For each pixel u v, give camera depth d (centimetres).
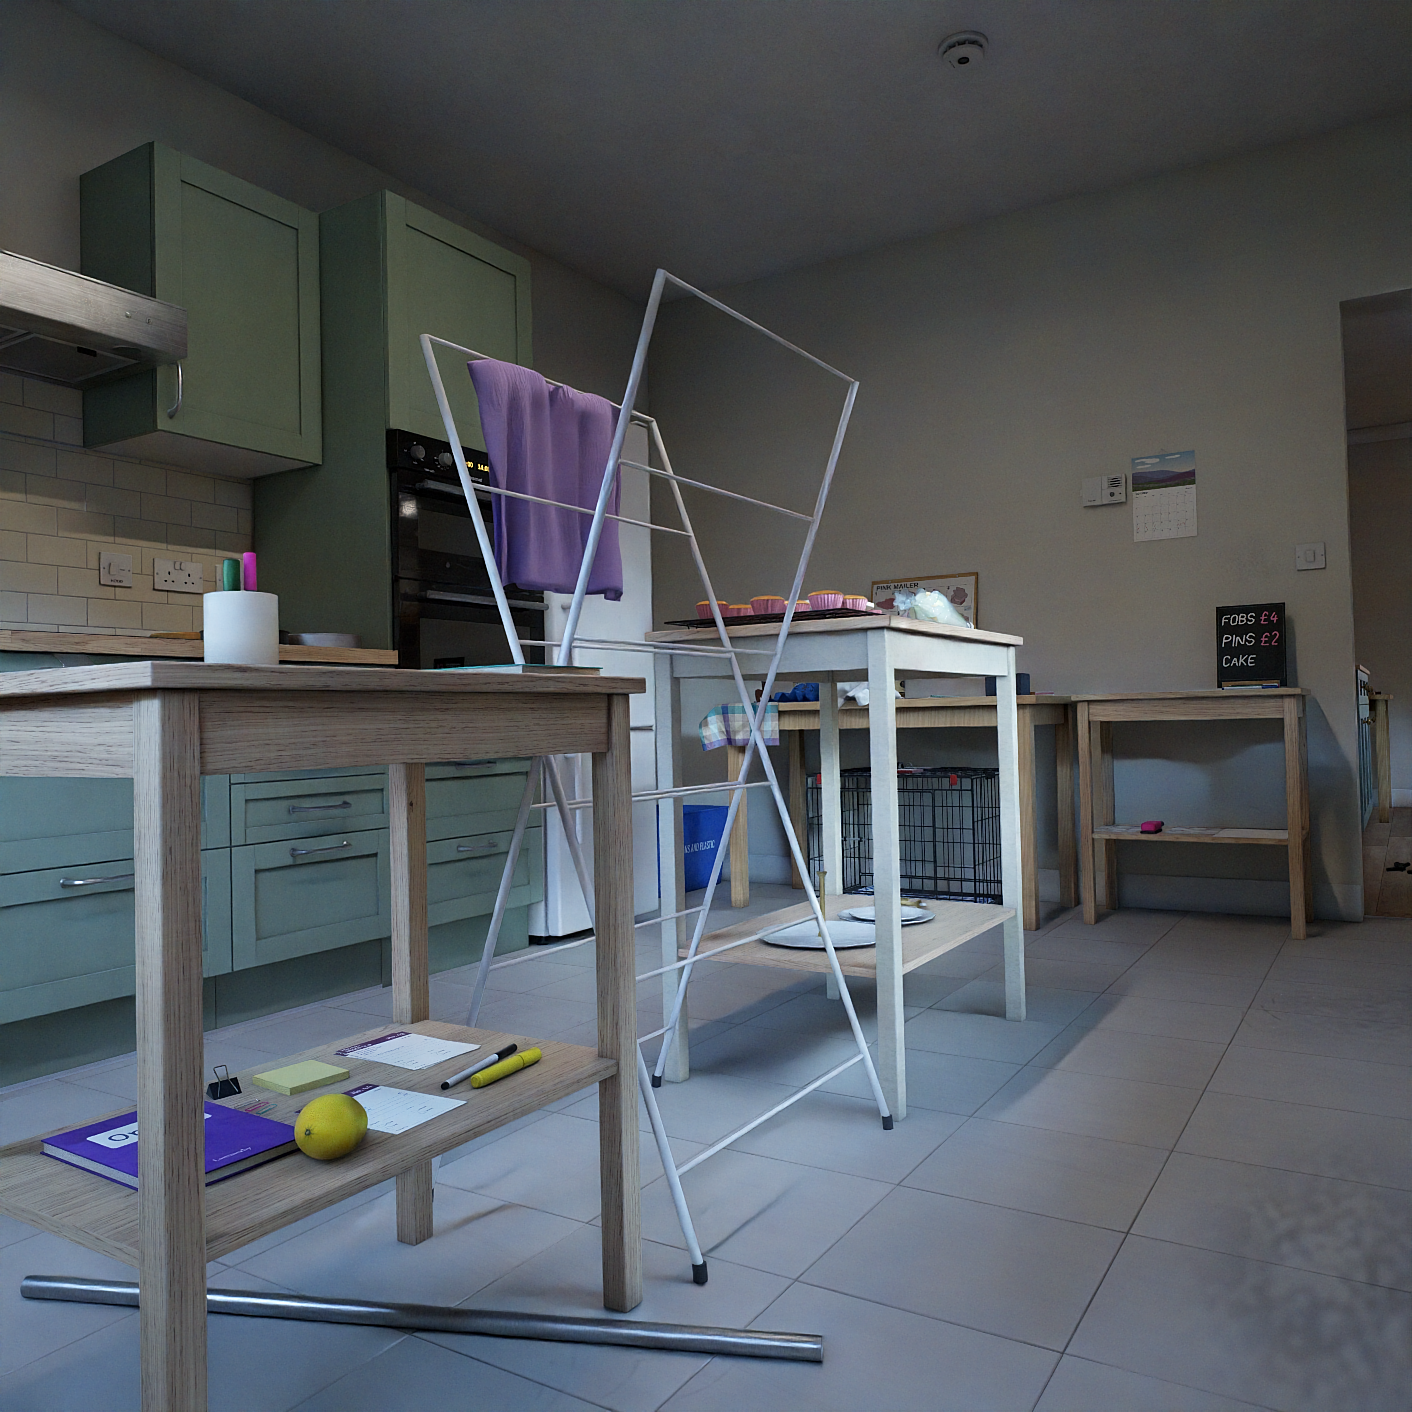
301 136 358.4
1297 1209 159.0
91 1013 239.3
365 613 310.9
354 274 314.4
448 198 407.7
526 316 356.1
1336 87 348.1
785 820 203.7
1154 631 402.1
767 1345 124.4
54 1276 142.5
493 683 116.8
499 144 370.6
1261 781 383.6
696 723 503.6
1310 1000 271.3
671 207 419.0
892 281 455.9
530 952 349.8
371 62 323.2
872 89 343.2
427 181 394.6
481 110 349.8
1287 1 305.0
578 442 198.8
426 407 319.4
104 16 299.6
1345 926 360.8
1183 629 397.1
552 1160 183.1
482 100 344.2
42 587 285.1
